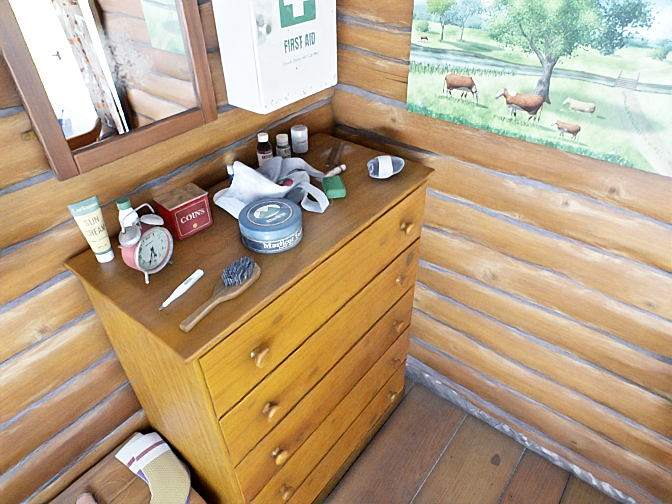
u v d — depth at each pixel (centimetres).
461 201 146.3
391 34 132.5
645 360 132.5
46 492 125.2
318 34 120.6
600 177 115.0
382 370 165.1
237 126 129.1
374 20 134.9
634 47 96.0
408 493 168.7
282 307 98.0
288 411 120.1
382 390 173.8
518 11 106.4
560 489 168.7
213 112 117.0
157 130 106.5
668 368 129.4
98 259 101.1
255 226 100.3
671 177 106.1
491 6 109.6
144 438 136.9
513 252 142.8
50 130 88.6
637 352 133.3
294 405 121.5
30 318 102.5
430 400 199.7
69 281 107.3
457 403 197.1
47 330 106.9
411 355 202.6
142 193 114.0
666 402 135.8
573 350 146.3
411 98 135.7
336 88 156.0
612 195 115.3
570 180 120.3
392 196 121.2
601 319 134.4
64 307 108.0
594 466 166.2
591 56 101.7
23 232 94.9
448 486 170.4
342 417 151.0
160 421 130.4
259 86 112.3
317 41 121.3
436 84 128.4
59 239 101.4
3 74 82.0
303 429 130.1
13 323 100.1
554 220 128.7
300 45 117.0
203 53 108.5
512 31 109.3
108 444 136.5
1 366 102.7
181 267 99.4
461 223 149.2
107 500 124.5
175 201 104.1
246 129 132.2
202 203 107.4
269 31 103.9
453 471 174.8
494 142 128.8
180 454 136.2
